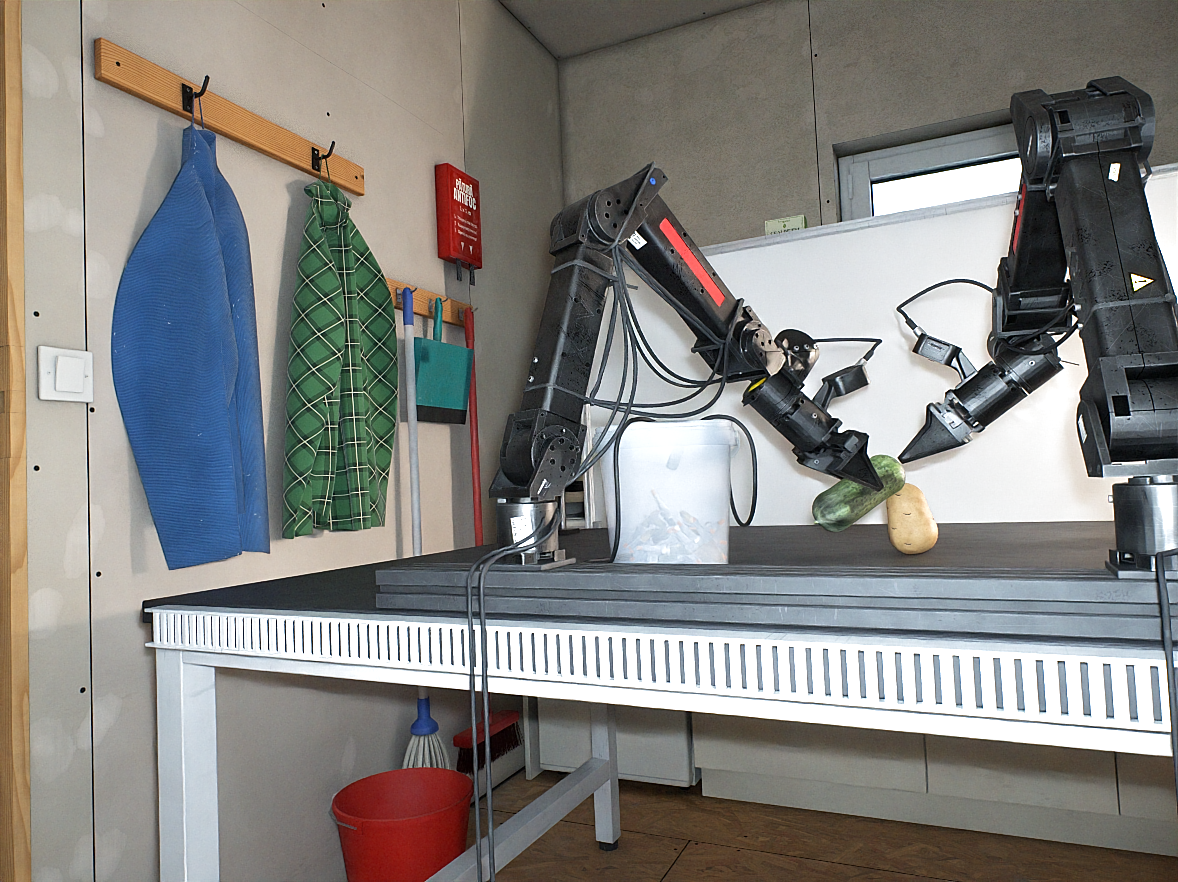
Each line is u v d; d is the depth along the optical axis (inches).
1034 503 64.37
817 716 24.88
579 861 76.25
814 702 24.93
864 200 108.11
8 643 48.12
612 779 78.59
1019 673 21.16
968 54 99.49
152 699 56.13
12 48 50.09
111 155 55.78
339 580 44.07
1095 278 24.28
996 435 65.70
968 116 99.48
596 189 120.44
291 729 67.40
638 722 92.24
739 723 86.36
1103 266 24.31
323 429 66.80
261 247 67.57
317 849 69.24
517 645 28.02
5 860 47.73
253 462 59.54
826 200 106.27
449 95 95.28
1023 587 22.50
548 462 30.63
